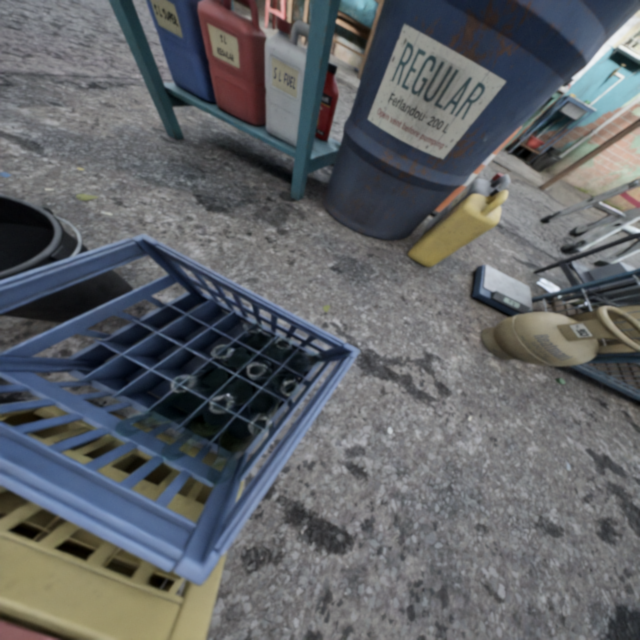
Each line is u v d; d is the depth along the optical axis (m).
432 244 0.745
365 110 0.519
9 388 0.206
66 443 0.179
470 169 0.598
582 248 1.405
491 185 0.758
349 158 0.632
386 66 0.436
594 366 0.650
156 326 0.415
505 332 0.625
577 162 2.169
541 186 2.458
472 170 0.613
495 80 0.390
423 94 0.430
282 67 0.543
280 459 0.179
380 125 0.512
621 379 0.704
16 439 0.158
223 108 0.688
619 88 2.551
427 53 0.384
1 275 0.226
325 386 0.245
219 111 0.697
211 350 0.435
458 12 0.335
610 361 0.591
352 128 0.575
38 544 0.138
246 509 0.157
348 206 0.754
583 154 3.140
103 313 0.292
